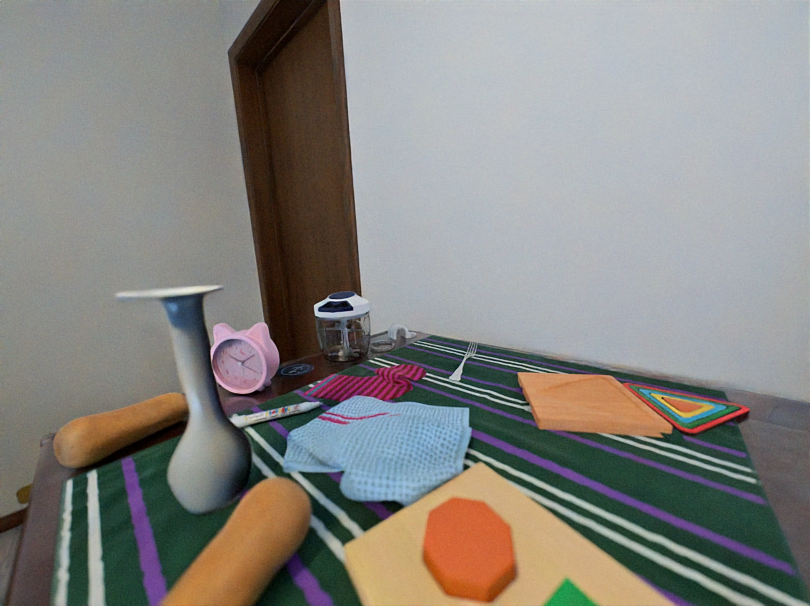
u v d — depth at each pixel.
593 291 0.599
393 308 1.005
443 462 0.309
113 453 0.369
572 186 0.595
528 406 0.421
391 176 0.916
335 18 0.949
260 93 1.576
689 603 0.188
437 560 0.191
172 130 1.414
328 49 1.198
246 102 1.539
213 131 1.538
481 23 0.663
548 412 0.385
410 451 0.299
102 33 1.223
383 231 0.978
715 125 0.455
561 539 0.213
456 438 0.324
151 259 1.393
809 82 0.395
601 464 0.310
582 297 0.614
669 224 0.508
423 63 0.778
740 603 0.187
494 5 0.639
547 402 0.410
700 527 0.237
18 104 1.083
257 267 1.692
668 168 0.497
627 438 0.350
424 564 0.203
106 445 0.345
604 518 0.248
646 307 0.546
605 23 0.522
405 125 0.849
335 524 0.250
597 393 0.439
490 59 0.663
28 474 1.169
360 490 0.248
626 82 0.516
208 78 1.504
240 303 1.702
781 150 0.418
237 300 1.689
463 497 0.253
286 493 0.221
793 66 0.401
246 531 0.195
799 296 0.428
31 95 1.103
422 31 0.765
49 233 1.159
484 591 0.176
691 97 0.467
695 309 0.503
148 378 1.420
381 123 0.909
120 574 0.222
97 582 0.217
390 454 0.291
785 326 0.441
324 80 1.246
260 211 1.634
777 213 0.429
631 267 0.552
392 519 0.235
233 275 1.663
